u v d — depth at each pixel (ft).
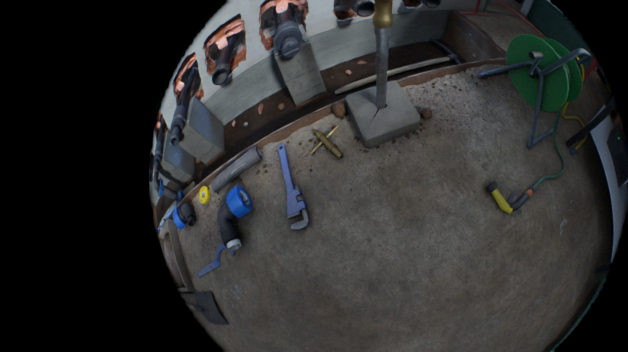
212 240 2.170
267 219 2.336
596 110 3.398
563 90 1.676
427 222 2.413
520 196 2.534
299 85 3.404
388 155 2.616
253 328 1.841
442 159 2.629
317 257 2.251
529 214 2.467
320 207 2.414
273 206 2.386
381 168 2.568
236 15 1.753
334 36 3.570
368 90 2.609
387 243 2.334
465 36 4.052
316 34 3.319
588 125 2.064
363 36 3.912
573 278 2.141
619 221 1.663
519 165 2.660
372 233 2.359
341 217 2.394
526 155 2.712
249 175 2.479
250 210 2.225
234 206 2.020
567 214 2.476
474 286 2.202
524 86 2.349
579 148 2.859
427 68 4.366
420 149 2.653
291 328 1.939
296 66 2.947
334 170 2.541
